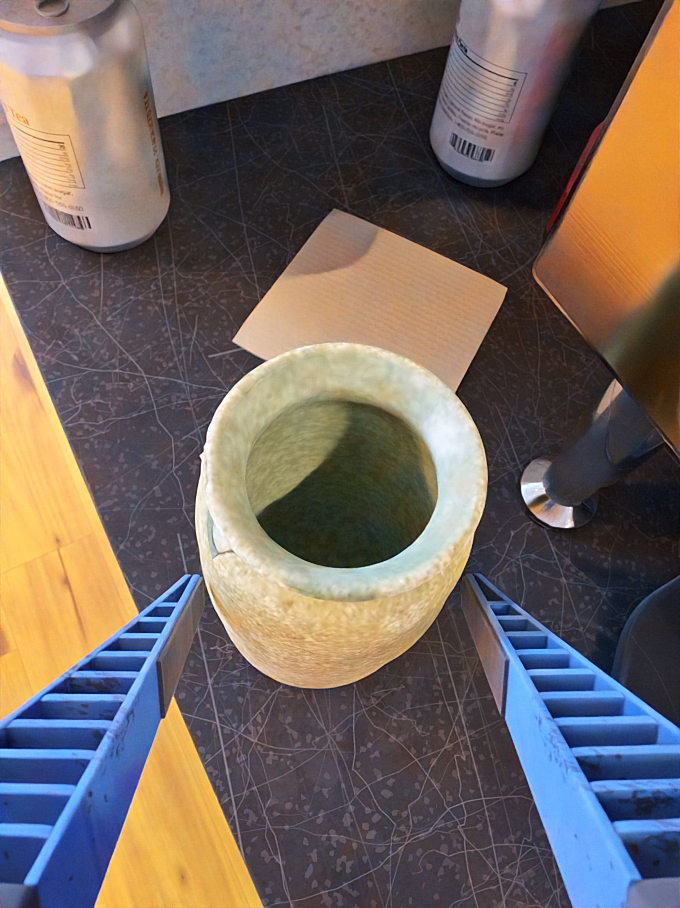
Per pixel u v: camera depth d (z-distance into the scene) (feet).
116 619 3.623
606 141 0.538
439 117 1.227
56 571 3.708
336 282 1.153
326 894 0.755
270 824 0.782
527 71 1.059
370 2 1.333
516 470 1.028
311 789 0.803
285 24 1.284
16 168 1.215
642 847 0.291
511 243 1.245
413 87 1.429
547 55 1.037
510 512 0.995
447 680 0.876
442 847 0.787
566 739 0.371
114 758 0.356
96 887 0.325
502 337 1.142
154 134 1.008
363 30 1.381
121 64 0.862
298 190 1.255
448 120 1.202
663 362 0.578
